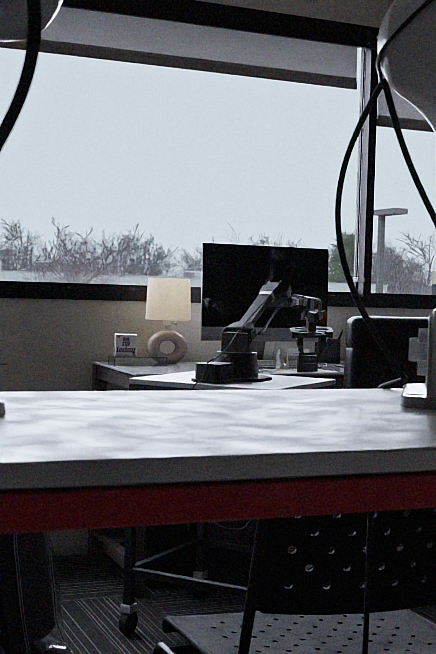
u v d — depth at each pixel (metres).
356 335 3.296
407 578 1.542
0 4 0.720
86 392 0.953
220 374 2.930
